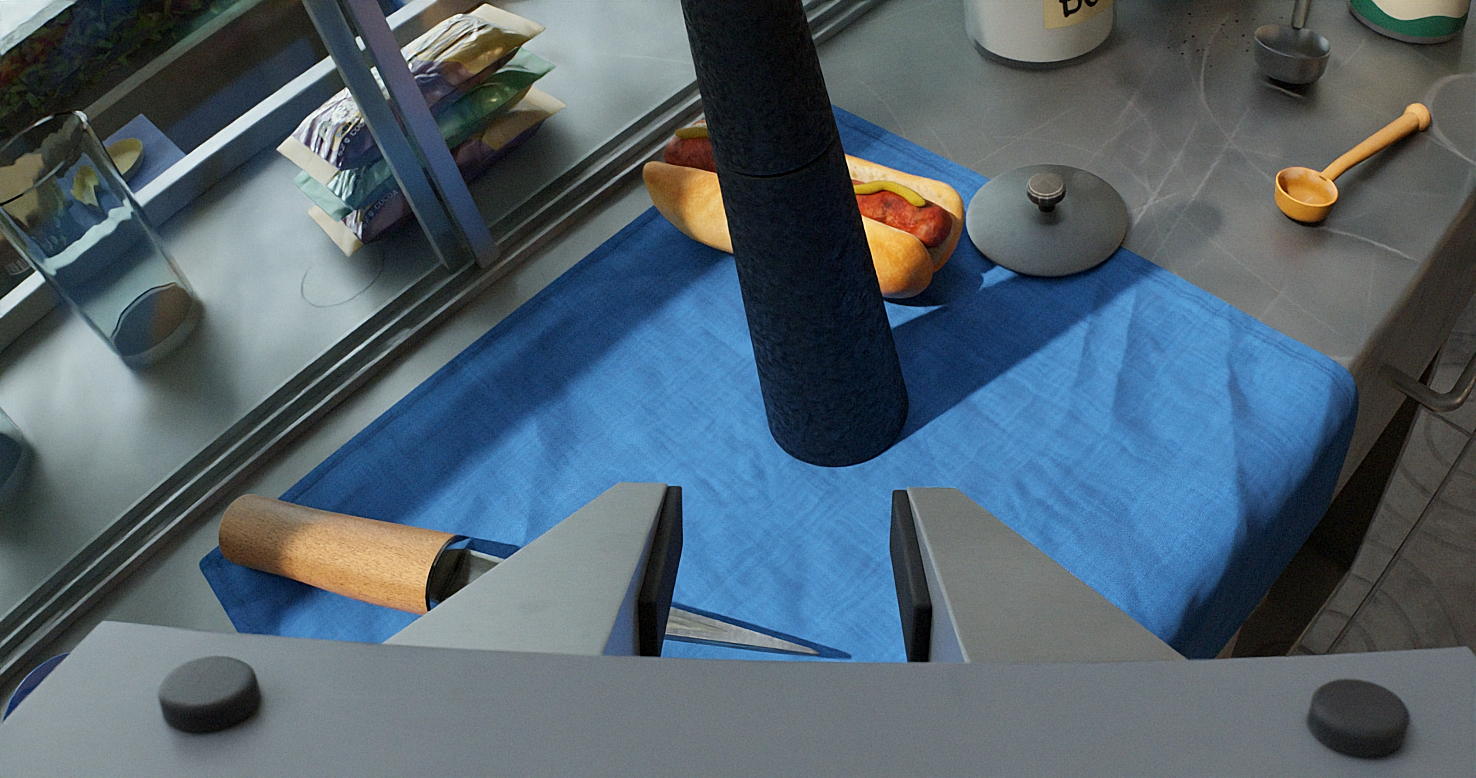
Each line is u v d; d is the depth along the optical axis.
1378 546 1.231
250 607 0.477
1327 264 0.465
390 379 0.547
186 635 0.069
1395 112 0.514
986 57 0.604
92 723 0.060
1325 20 0.569
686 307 0.530
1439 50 0.536
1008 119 0.567
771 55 0.320
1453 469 1.263
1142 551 0.400
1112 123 0.550
